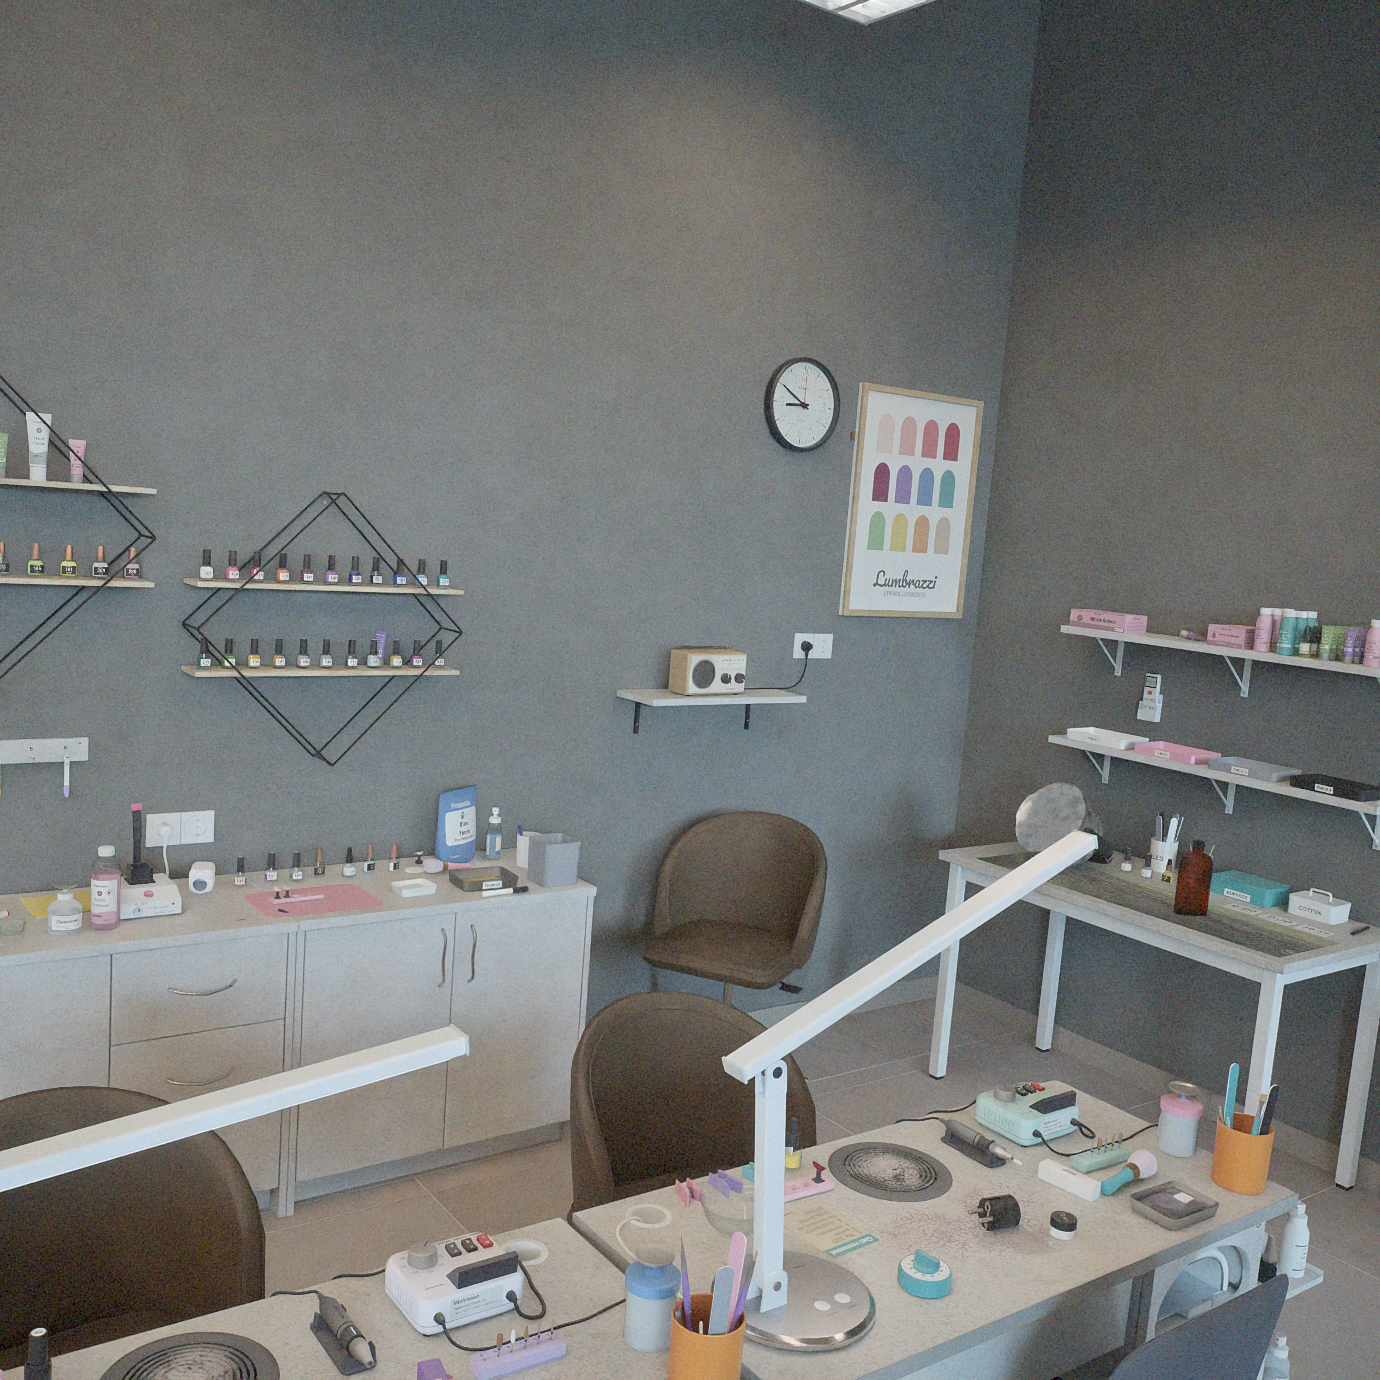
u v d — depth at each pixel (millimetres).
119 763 3381
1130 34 4521
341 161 3475
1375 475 3887
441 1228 3340
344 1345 1546
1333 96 3967
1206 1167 2212
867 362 4602
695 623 4348
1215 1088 4332
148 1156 2104
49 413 3171
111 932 3053
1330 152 3977
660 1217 1942
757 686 4537
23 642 3207
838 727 4779
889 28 4440
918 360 4736
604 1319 1672
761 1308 1681
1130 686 4564
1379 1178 3901
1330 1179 3975
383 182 3546
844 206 4443
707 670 4196
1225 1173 2137
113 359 3233
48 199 3102
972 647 5117
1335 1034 4010
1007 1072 4586
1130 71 4523
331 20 3407
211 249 3324
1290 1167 4033
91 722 3328
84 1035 2992
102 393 3230
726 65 4100
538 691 4049
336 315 3527
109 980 3006
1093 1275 1859
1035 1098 2309
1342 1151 3911
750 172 4209
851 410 4593
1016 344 4932
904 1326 1706
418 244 3626
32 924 3066
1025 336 4898
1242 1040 4253
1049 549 4827
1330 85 3974
